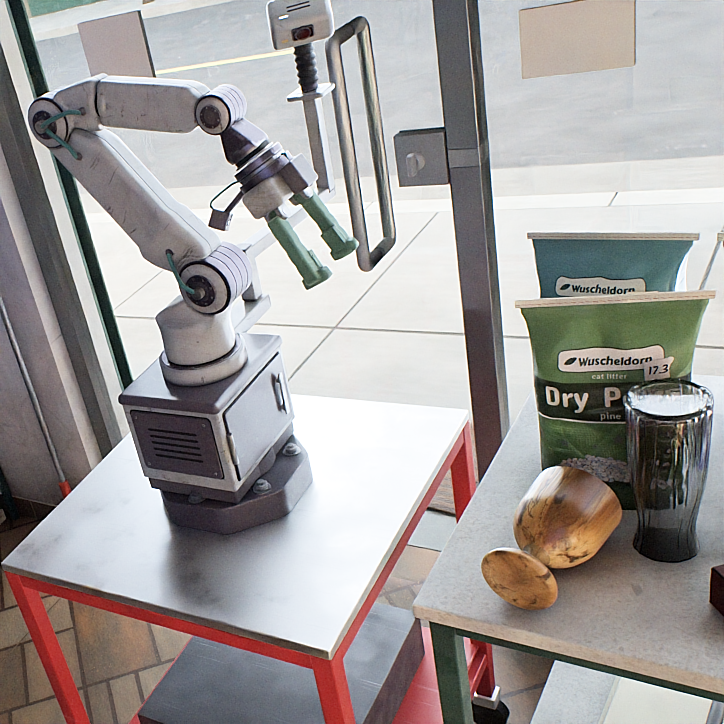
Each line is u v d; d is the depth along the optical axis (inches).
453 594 43.26
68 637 89.32
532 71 54.78
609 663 38.47
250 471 51.27
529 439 51.65
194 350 49.25
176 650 83.85
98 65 72.88
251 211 42.63
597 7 51.14
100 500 58.30
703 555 41.19
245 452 50.31
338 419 58.81
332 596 45.42
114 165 46.86
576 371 42.16
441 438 54.10
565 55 53.31
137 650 85.21
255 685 61.28
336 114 60.62
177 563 50.87
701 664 36.51
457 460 56.94
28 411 98.52
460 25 55.02
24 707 82.92
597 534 40.92
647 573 41.18
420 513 50.84
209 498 52.00
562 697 61.48
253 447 50.97
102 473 60.98
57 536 56.20
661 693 53.12
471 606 42.33
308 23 53.61
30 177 83.35
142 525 54.79
